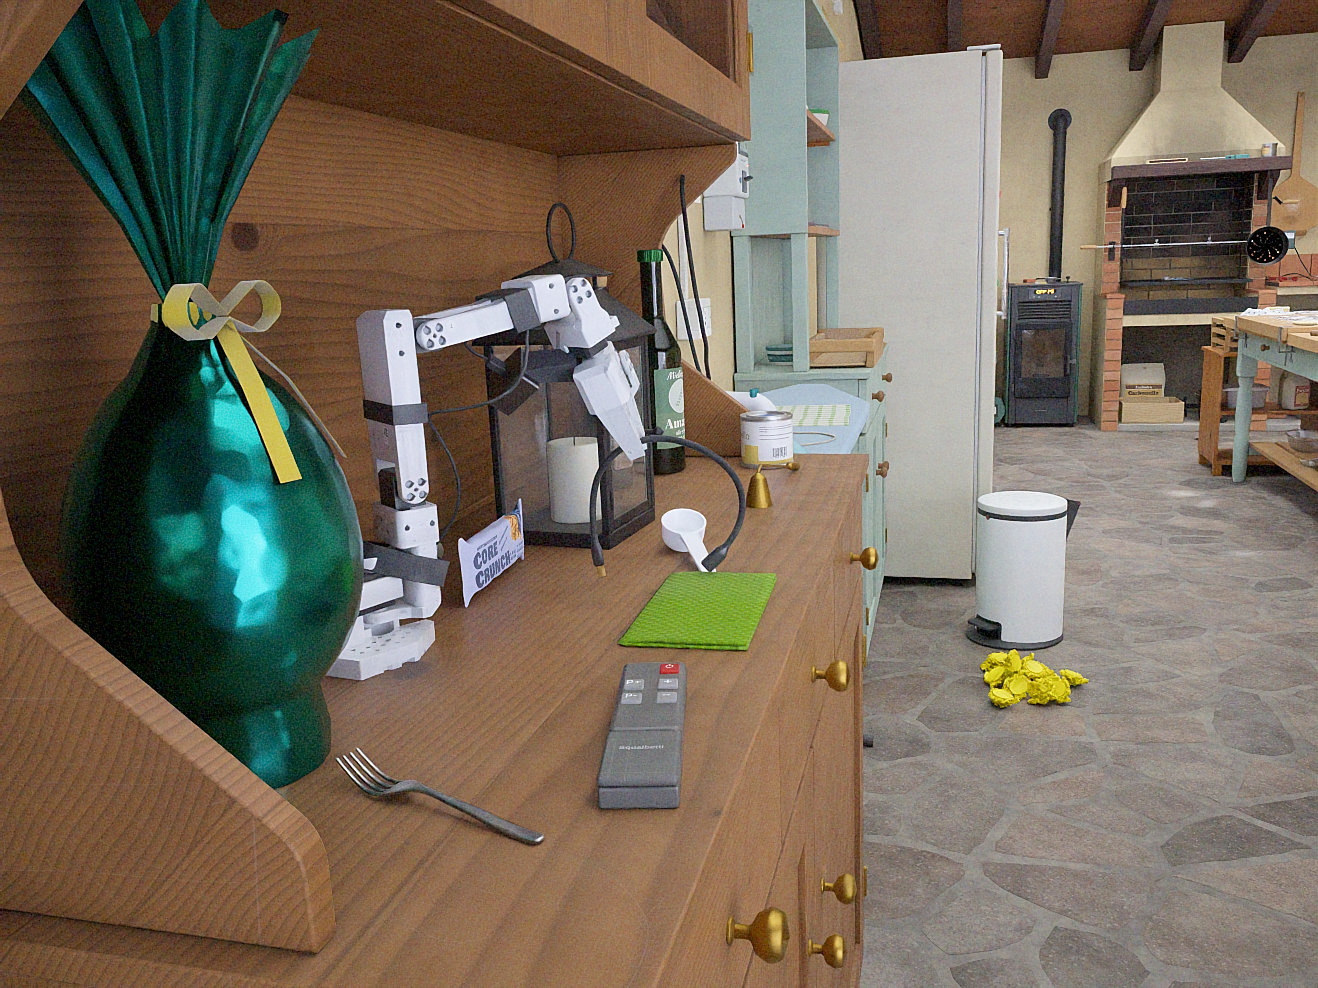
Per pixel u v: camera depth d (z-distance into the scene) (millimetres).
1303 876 2016
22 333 657
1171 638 3241
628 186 1520
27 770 480
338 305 995
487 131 1226
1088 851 2129
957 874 2070
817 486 1347
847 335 3255
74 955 472
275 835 452
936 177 3521
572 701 718
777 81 2689
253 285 611
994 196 3488
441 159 1191
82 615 561
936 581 3894
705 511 1240
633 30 930
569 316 901
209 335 569
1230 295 6961
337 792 606
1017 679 2863
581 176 1534
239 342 588
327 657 612
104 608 549
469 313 810
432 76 862
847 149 3572
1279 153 6290
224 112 550
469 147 1259
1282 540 4223
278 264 905
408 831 561
